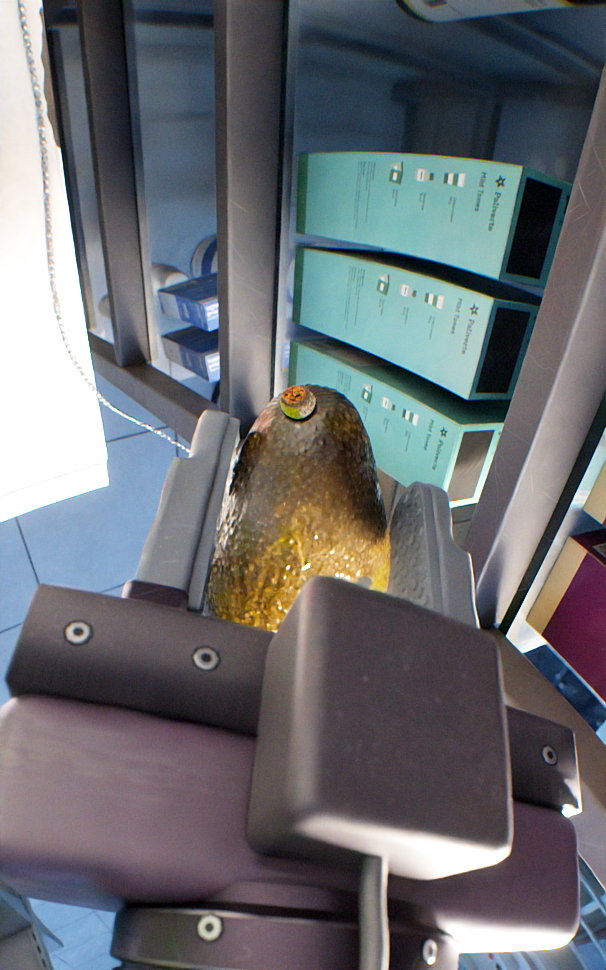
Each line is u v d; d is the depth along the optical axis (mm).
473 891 84
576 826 206
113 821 71
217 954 68
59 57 195
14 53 73
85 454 277
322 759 58
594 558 178
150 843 72
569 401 127
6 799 68
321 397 109
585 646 204
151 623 81
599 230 74
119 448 998
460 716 65
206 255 443
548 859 90
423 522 125
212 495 107
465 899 83
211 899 75
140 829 72
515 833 89
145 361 419
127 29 133
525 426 138
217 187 171
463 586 120
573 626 205
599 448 246
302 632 64
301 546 133
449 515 128
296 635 65
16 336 197
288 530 130
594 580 183
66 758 71
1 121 98
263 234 197
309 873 77
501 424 207
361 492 125
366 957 63
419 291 168
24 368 214
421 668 65
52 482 284
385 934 65
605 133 51
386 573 154
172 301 345
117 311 362
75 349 218
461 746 64
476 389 184
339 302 210
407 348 196
